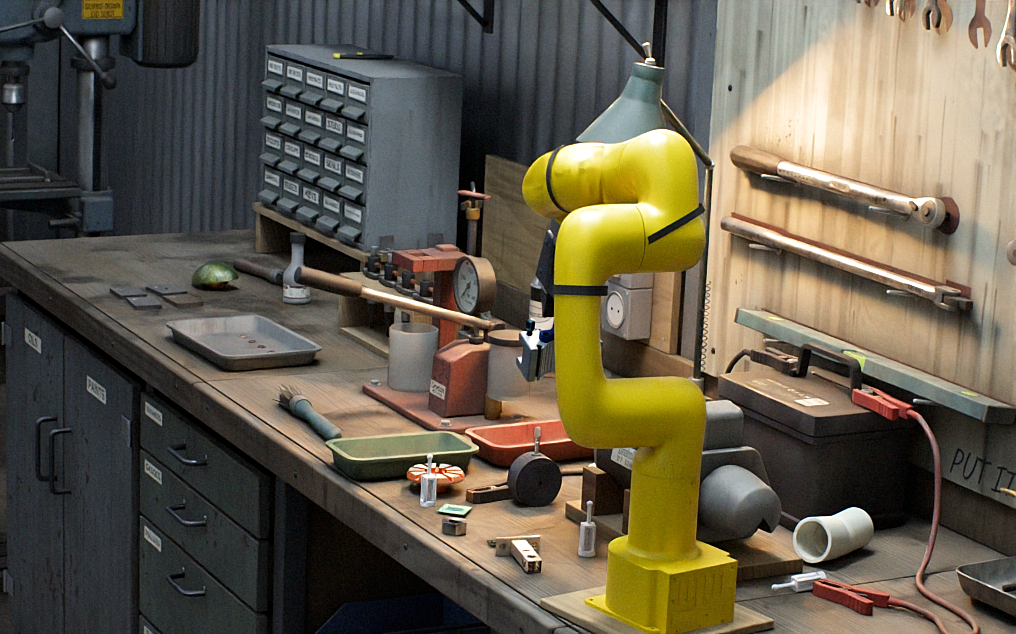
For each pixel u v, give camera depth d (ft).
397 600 12.299
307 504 12.028
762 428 10.672
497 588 9.619
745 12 11.773
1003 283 10.142
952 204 10.418
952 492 10.608
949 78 10.378
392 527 10.451
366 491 10.870
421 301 13.121
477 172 15.422
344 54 15.186
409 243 14.667
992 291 10.212
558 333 8.991
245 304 14.500
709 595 9.135
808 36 11.309
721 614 9.195
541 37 14.556
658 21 12.619
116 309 14.208
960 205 10.370
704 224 11.751
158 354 13.172
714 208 12.144
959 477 10.494
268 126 15.674
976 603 9.662
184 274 15.278
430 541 10.168
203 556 12.836
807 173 11.215
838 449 10.392
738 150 11.726
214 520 12.646
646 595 9.058
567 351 8.941
